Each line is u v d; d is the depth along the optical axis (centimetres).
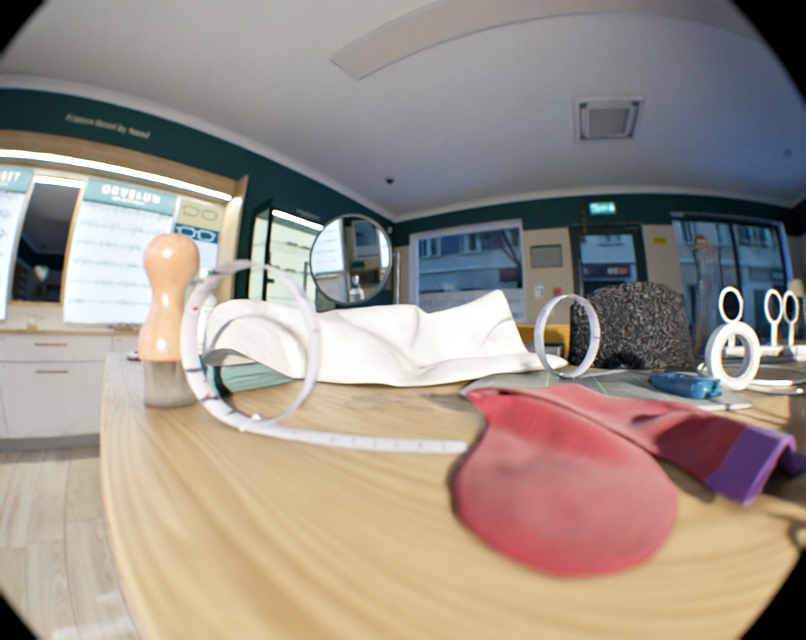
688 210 198.7
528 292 335.9
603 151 197.7
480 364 26.5
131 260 145.1
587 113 151.2
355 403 18.0
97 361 107.1
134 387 15.7
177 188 165.4
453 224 397.0
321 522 5.9
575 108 151.3
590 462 7.6
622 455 7.2
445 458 10.0
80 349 96.6
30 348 65.7
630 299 29.9
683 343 24.9
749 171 91.4
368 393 21.2
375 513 6.5
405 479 8.5
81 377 95.9
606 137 173.6
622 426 10.1
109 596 22.3
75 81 55.8
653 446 7.4
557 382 22.0
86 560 28.3
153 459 7.2
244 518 5.6
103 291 127.7
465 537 5.3
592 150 202.4
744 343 10.3
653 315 27.7
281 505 6.5
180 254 13.3
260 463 8.8
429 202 386.9
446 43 118.4
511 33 99.2
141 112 126.0
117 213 129.9
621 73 96.7
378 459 10.0
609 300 31.9
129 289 145.5
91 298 119.7
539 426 10.6
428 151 257.3
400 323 39.9
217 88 140.1
